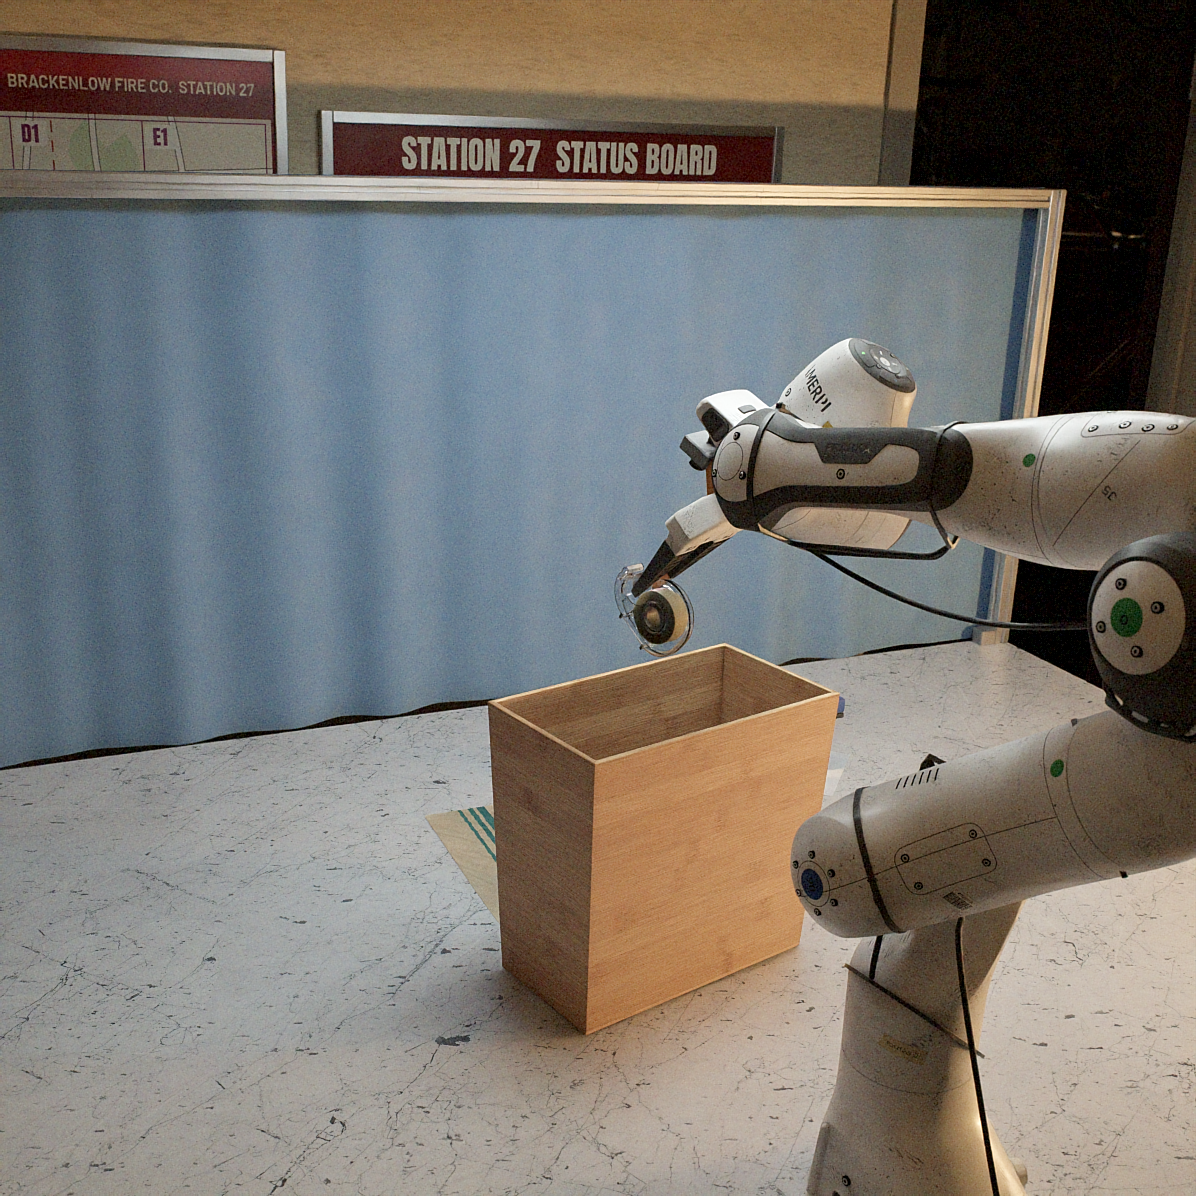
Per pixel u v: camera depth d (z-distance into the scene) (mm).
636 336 2193
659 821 1418
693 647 2403
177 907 1660
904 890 1058
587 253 2125
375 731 2147
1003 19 20361
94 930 1608
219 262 1916
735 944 1554
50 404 1886
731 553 2385
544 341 2136
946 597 2586
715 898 1508
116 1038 1425
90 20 2016
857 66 2535
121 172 1799
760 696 1615
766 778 1497
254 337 1956
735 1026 1480
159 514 1976
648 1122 1334
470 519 2176
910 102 2587
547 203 2077
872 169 2608
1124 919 1710
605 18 2321
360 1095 1356
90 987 1505
